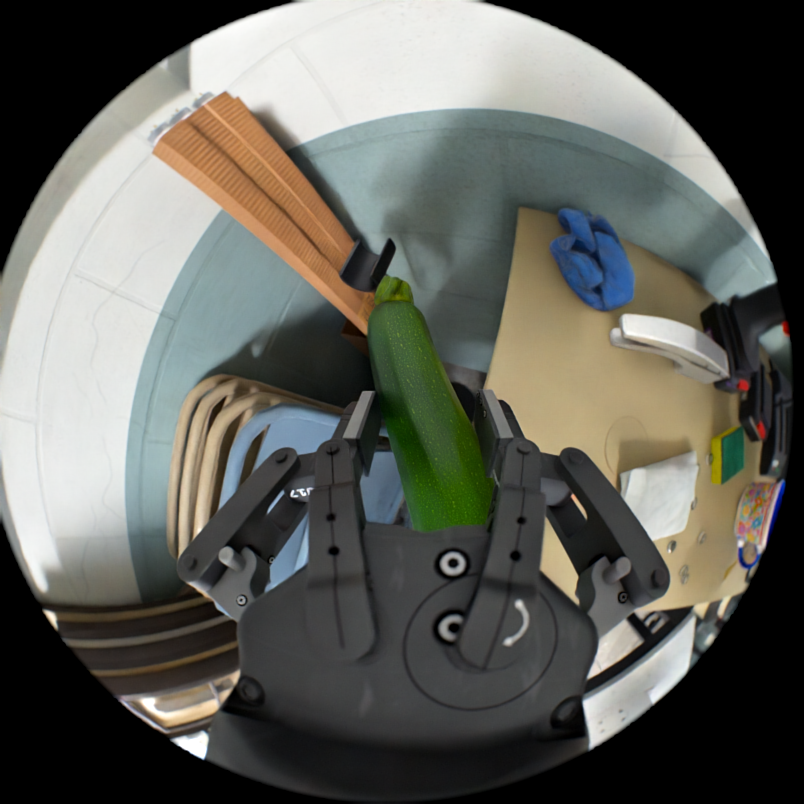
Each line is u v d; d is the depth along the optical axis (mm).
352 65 77
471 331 726
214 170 124
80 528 109
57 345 84
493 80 69
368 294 478
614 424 164
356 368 803
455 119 141
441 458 95
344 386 769
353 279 215
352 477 68
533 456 65
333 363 679
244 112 97
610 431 165
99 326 144
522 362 208
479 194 250
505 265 380
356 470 85
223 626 274
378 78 97
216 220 247
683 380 130
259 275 371
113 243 118
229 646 227
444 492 91
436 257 442
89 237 77
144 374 232
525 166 171
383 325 112
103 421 174
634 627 198
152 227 161
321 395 672
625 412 161
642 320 131
